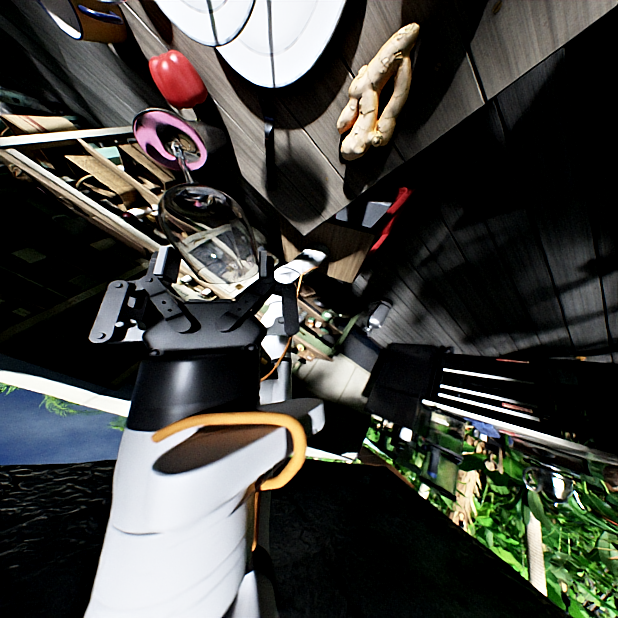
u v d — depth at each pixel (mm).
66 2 315
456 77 237
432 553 1262
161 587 73
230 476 62
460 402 1567
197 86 339
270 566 123
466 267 1185
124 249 1340
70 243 1250
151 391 96
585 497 1717
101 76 1139
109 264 1344
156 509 52
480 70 226
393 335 2406
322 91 299
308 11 233
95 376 1044
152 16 310
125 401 1892
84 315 1173
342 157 365
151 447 87
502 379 1506
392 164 341
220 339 133
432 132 286
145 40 341
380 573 1047
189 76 327
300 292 2091
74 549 767
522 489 2248
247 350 136
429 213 1011
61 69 1213
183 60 314
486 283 1221
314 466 1853
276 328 151
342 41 251
